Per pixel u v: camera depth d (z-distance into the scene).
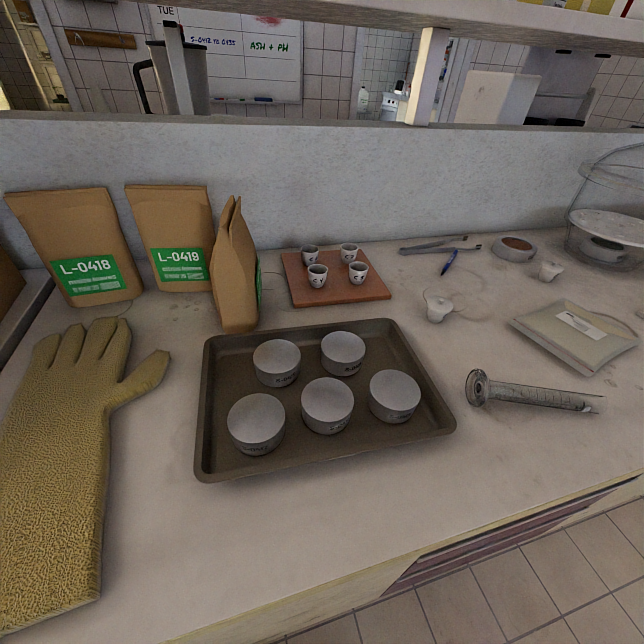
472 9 0.475
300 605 0.557
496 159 0.775
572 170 0.862
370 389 0.406
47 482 0.315
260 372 0.425
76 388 0.402
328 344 0.465
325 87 2.436
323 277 0.602
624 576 1.041
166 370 0.455
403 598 0.963
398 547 0.306
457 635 0.908
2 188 0.543
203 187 0.511
